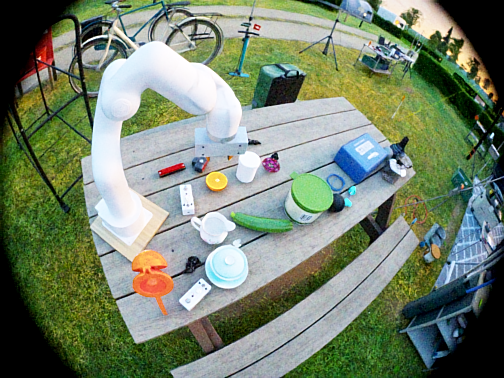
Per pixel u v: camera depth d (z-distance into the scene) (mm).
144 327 518
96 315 1000
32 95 1897
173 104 2182
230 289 649
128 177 782
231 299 631
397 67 5948
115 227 590
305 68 3414
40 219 1201
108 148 482
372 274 1097
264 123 1112
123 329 1023
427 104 4596
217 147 607
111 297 1111
